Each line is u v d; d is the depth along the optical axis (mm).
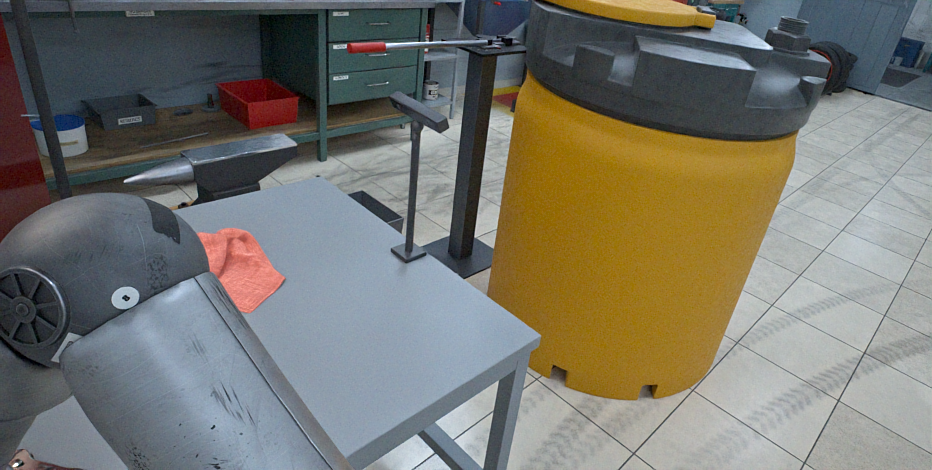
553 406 1901
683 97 1472
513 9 4062
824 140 5225
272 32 3299
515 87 5197
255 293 1120
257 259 1186
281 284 1160
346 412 907
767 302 2666
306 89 3214
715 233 1683
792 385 2178
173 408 276
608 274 1746
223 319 306
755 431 1944
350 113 3445
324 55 2981
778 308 2636
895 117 6512
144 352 275
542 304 1909
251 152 1609
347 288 1181
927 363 2437
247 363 304
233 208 1384
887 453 1946
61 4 2074
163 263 290
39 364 292
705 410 1992
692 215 1631
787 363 2291
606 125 1590
